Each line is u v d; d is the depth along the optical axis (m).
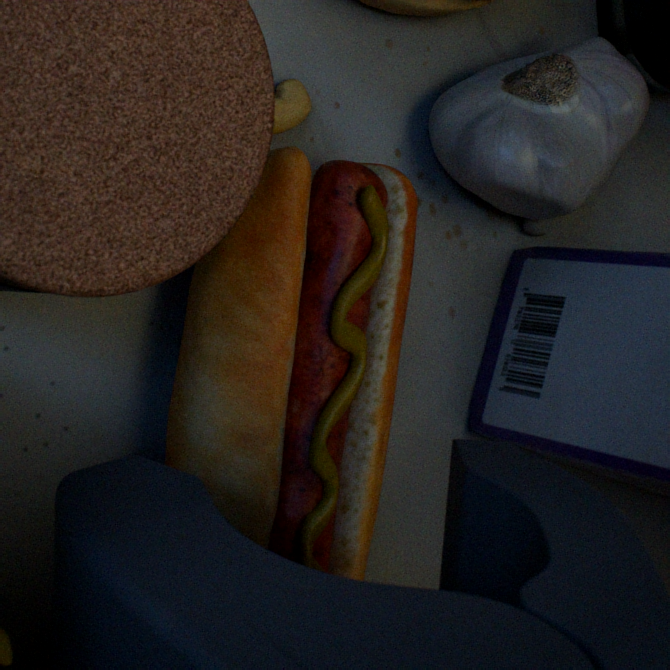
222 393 0.342
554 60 0.403
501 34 0.444
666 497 0.470
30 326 0.355
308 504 0.348
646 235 0.476
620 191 0.470
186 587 0.195
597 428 0.379
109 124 0.239
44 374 0.357
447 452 0.426
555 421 0.394
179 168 0.246
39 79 0.233
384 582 0.412
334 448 0.352
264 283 0.343
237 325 0.344
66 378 0.360
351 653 0.182
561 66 0.402
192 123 0.248
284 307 0.342
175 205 0.246
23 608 0.351
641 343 0.377
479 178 0.393
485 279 0.437
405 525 0.417
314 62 0.405
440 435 0.425
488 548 0.244
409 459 0.418
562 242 0.455
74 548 0.215
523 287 0.430
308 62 0.404
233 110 0.253
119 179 0.240
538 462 0.259
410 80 0.424
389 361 0.363
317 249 0.356
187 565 0.202
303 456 0.349
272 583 0.198
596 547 0.214
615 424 0.374
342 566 0.356
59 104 0.235
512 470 0.251
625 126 0.401
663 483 0.355
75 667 0.216
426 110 0.427
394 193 0.370
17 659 0.350
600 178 0.402
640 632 0.191
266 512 0.338
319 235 0.356
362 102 0.414
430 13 0.412
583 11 0.464
